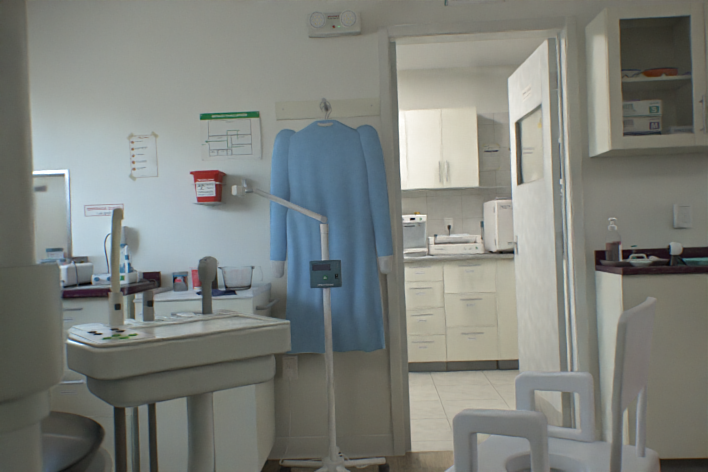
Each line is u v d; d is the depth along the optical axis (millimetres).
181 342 839
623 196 3109
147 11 3191
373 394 3154
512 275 4917
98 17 3200
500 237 4896
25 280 400
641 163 3106
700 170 3096
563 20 3106
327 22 3099
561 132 3183
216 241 3181
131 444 2747
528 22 3112
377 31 3140
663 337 2767
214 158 3174
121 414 972
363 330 2971
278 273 3002
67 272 2882
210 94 3181
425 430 3524
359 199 2971
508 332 4919
